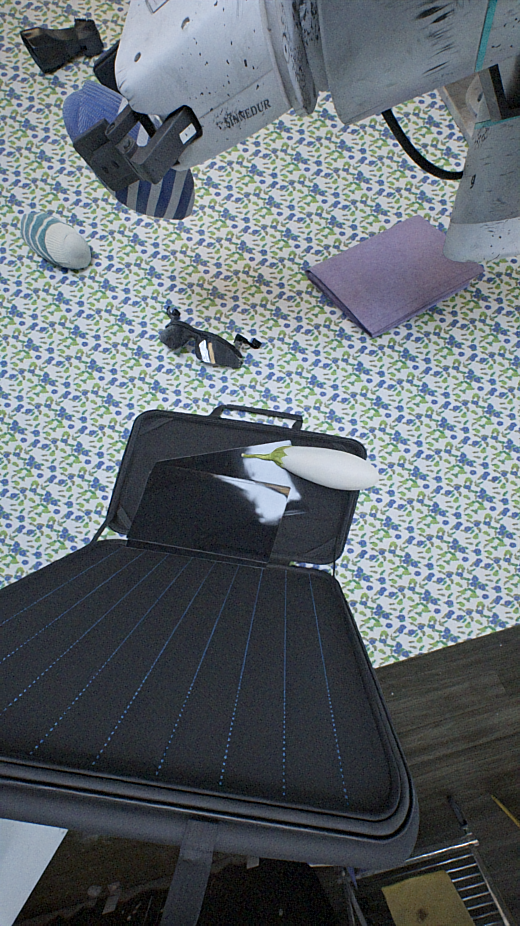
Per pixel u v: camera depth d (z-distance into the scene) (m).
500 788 1.033
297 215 0.405
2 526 0.382
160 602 0.258
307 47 0.127
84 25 0.401
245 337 0.396
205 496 0.356
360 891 1.014
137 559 0.331
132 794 0.120
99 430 0.389
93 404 0.391
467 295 0.399
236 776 0.135
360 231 0.404
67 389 0.392
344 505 0.370
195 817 0.117
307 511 0.367
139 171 0.171
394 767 0.146
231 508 0.354
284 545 0.370
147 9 0.132
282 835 0.116
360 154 0.410
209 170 0.409
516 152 0.169
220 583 0.305
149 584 0.283
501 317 0.397
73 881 1.017
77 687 0.167
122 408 0.390
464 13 0.105
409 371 0.393
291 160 0.410
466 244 0.223
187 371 0.393
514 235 0.204
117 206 0.406
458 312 0.397
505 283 0.400
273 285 0.400
